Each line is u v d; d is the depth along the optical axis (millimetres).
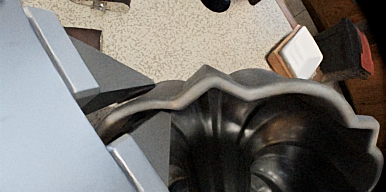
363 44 1057
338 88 1691
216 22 349
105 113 273
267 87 80
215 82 81
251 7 383
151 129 78
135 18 297
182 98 86
